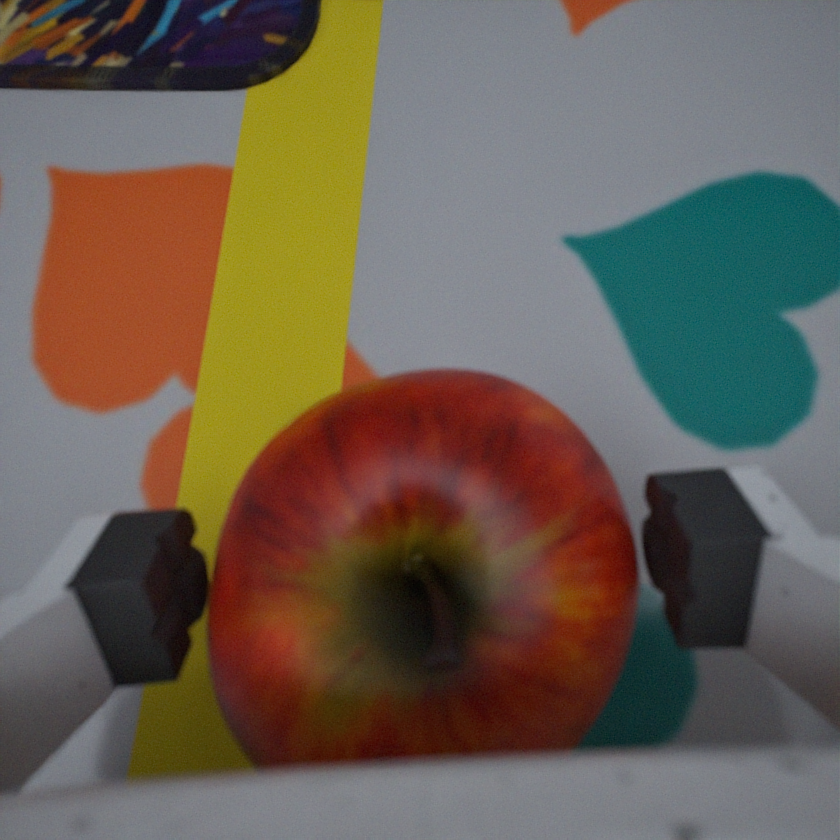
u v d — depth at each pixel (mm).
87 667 86
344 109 171
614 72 171
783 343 150
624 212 160
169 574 91
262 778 51
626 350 151
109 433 150
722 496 87
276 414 150
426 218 162
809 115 165
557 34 175
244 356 154
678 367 149
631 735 130
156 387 153
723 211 159
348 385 151
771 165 162
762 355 149
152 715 134
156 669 90
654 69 171
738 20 173
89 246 163
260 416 150
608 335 152
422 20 177
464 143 167
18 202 167
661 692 132
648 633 135
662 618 136
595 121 167
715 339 151
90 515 96
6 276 162
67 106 174
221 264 160
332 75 173
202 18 176
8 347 157
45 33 176
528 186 163
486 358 152
